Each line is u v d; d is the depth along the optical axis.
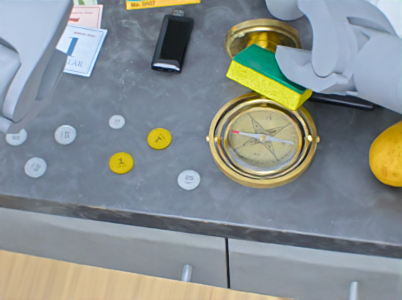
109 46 1.172
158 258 1.176
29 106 0.869
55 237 1.173
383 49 0.899
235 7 1.191
